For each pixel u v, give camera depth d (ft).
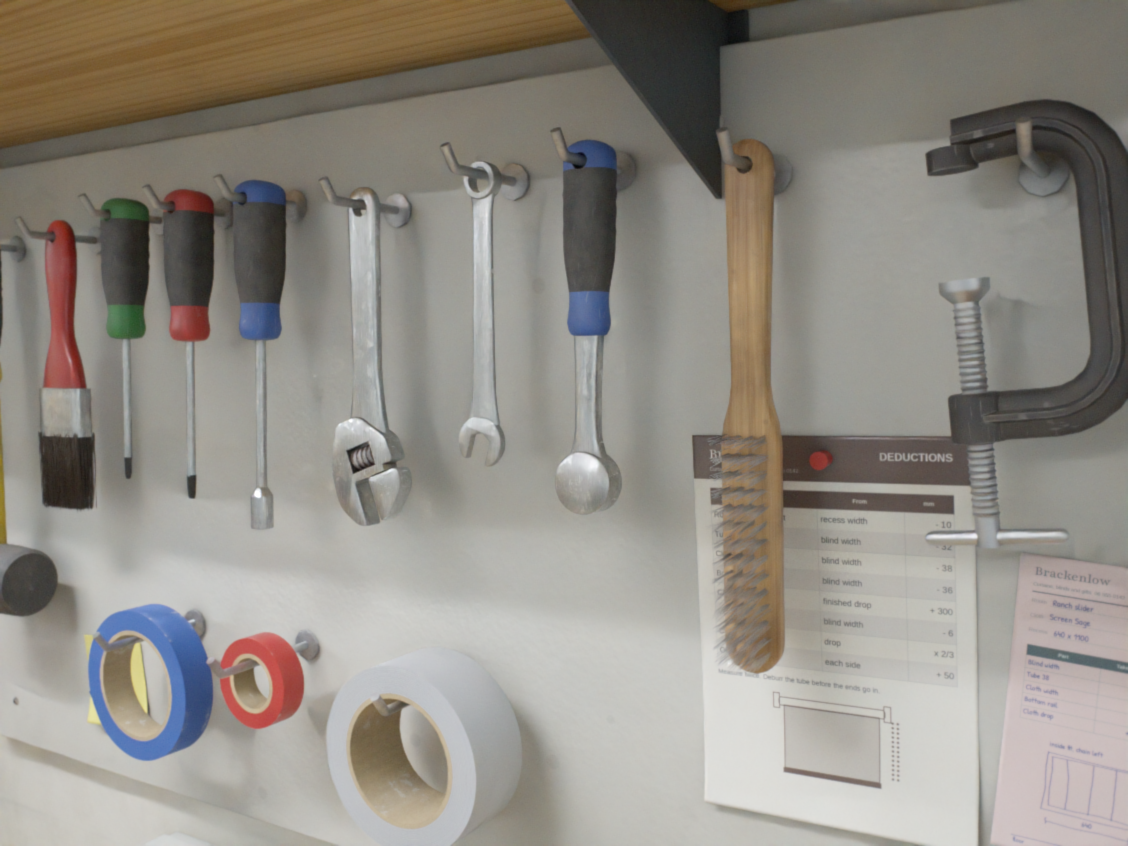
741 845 1.952
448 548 2.242
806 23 1.798
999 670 1.682
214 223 2.515
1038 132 1.460
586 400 1.853
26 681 3.134
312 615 2.474
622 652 2.045
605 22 1.475
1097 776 1.619
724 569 1.782
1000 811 1.694
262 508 2.288
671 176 1.893
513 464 2.134
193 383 2.413
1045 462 1.617
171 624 2.511
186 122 2.617
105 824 3.098
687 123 1.717
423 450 2.251
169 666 2.469
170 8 1.732
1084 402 1.450
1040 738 1.658
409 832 2.060
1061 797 1.647
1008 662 1.674
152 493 2.735
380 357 2.134
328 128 2.300
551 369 2.065
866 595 1.781
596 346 1.846
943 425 1.691
